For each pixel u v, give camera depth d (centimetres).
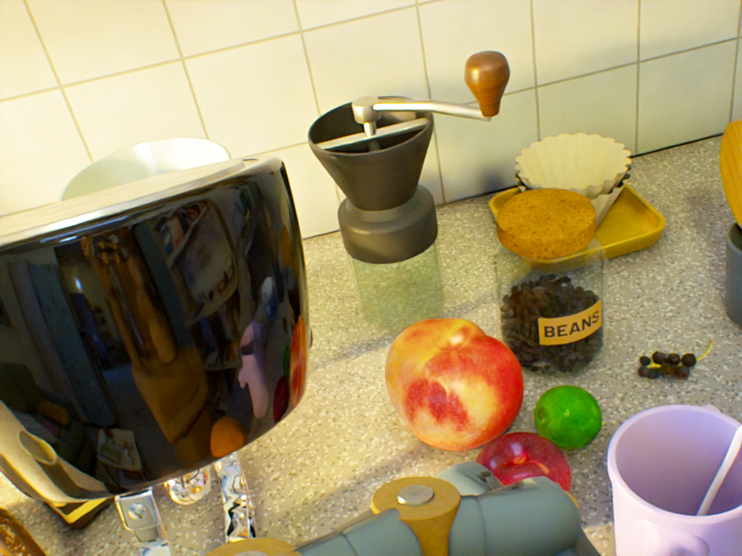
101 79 68.7
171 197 34.8
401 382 54.8
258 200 38.1
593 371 61.3
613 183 68.8
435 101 57.5
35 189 72.8
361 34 71.3
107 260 33.5
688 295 66.4
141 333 34.7
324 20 69.9
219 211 36.1
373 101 59.3
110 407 35.4
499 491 12.8
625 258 71.4
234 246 36.7
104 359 34.5
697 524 38.0
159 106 71.0
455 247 76.6
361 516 12.6
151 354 35.1
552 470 49.2
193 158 61.5
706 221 73.8
